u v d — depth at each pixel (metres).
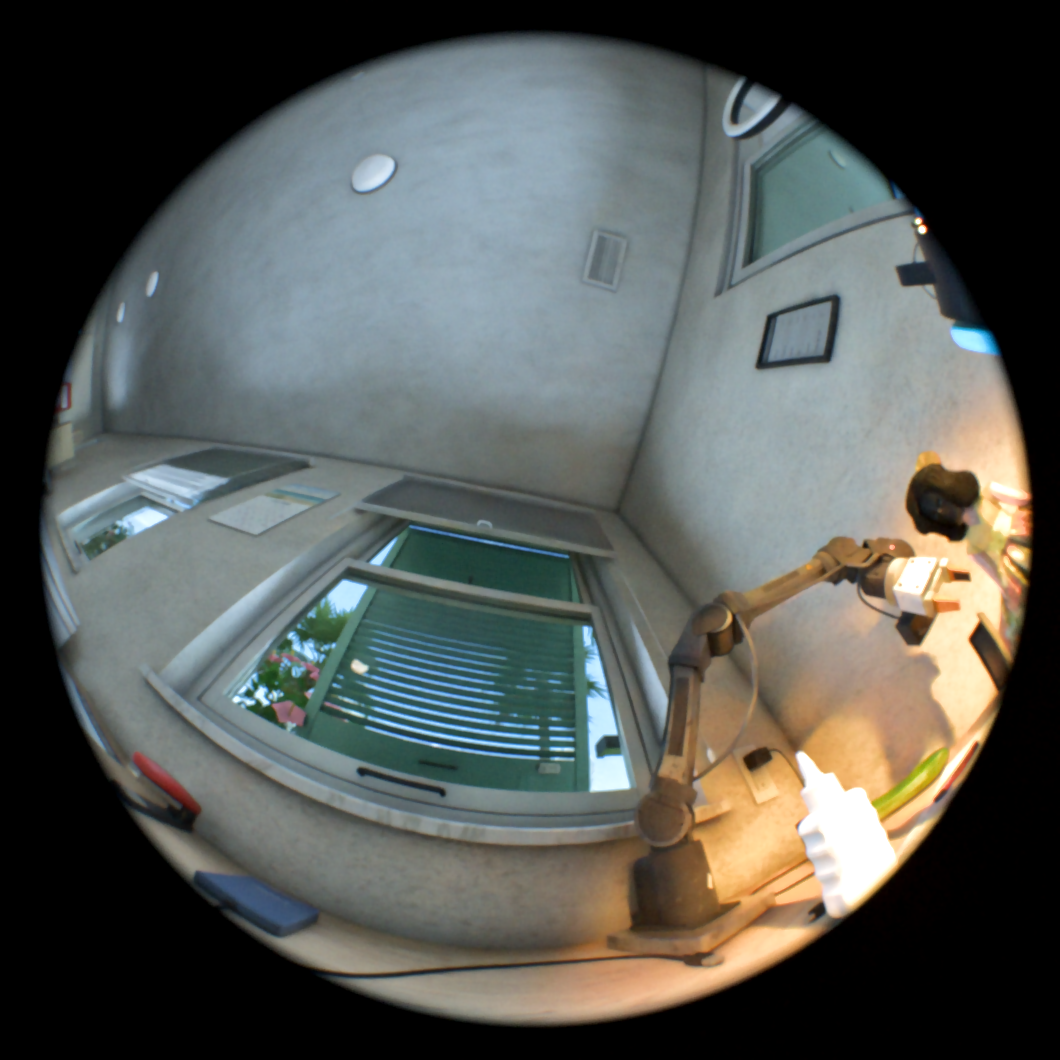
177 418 1.180
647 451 1.373
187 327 0.847
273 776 0.161
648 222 0.906
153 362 0.849
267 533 0.611
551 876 0.169
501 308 1.161
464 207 0.875
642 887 0.129
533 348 1.260
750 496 0.637
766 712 0.416
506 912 0.123
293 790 0.169
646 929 0.079
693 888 0.098
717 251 0.733
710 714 0.417
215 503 0.644
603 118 0.516
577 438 1.476
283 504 0.778
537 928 0.107
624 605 0.744
